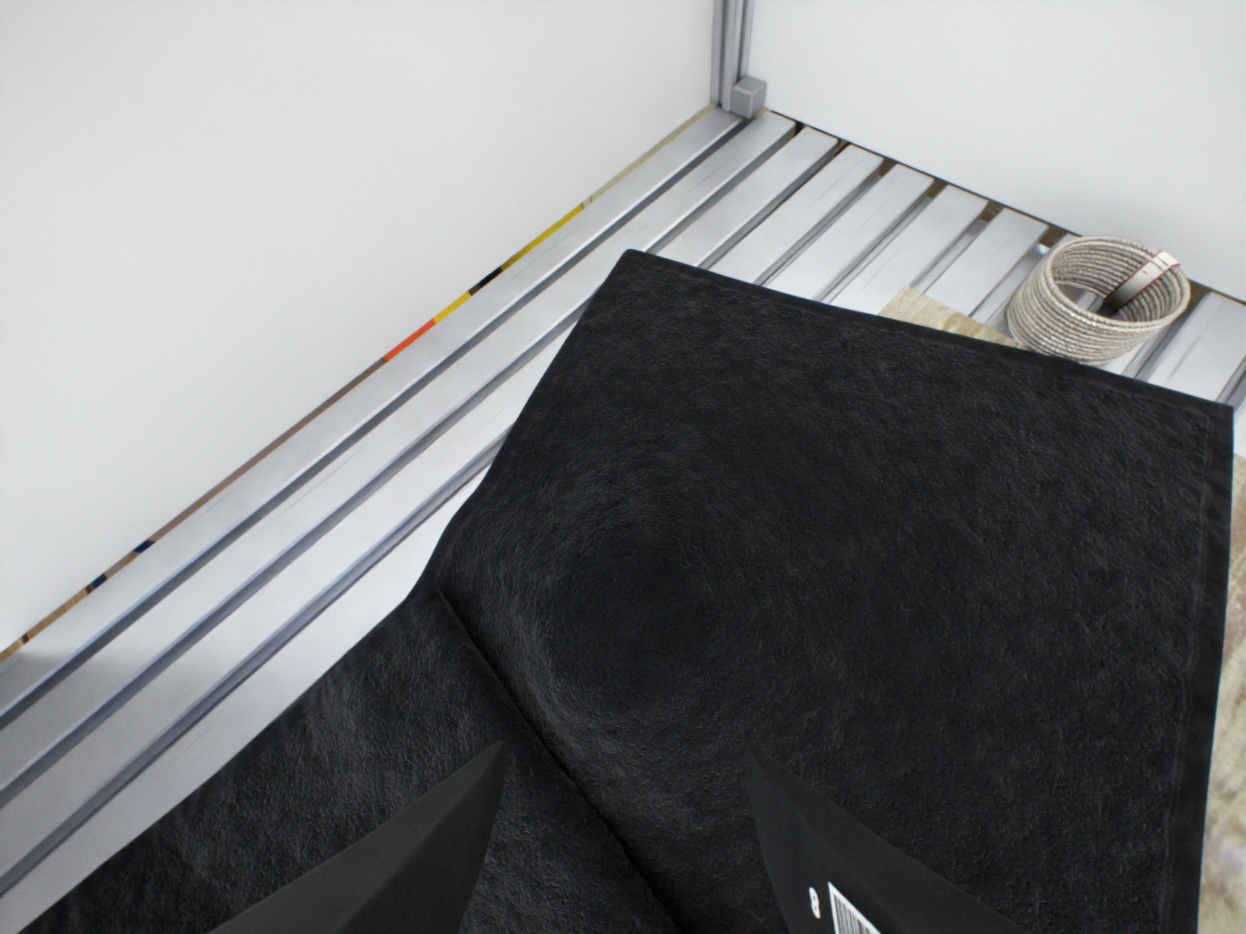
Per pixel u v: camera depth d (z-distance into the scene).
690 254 0.298
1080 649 0.181
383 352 0.292
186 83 0.166
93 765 0.213
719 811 0.166
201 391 0.232
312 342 0.256
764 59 0.324
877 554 0.204
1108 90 0.219
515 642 0.192
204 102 0.172
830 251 0.284
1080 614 0.186
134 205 0.176
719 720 0.168
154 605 0.252
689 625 0.173
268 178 0.199
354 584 0.234
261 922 0.055
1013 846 0.160
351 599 0.231
